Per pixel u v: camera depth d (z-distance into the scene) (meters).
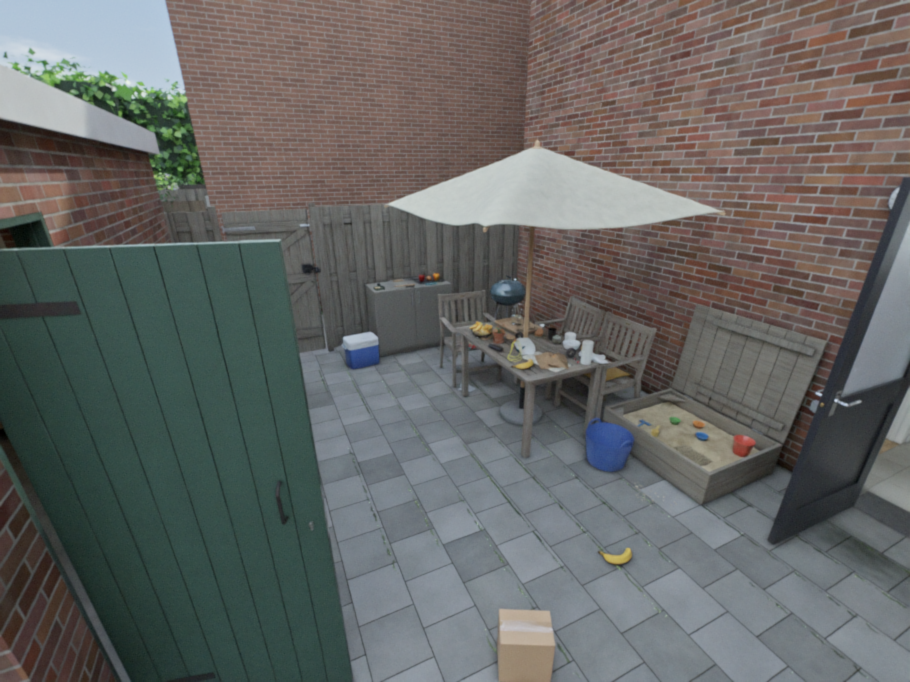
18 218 1.557
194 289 1.177
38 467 1.286
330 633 1.796
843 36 2.589
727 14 3.153
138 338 1.201
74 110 2.071
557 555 2.597
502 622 1.936
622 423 3.538
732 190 3.335
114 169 2.829
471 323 4.923
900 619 2.215
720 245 3.495
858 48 2.537
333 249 5.153
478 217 2.387
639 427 3.399
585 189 2.959
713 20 3.248
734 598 2.329
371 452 3.564
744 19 3.057
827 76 2.690
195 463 1.379
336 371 5.020
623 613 2.254
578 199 2.869
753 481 3.183
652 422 3.697
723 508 2.949
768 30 2.935
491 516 2.894
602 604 2.302
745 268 3.346
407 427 3.909
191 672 1.731
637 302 4.381
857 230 2.685
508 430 3.854
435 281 5.440
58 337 1.159
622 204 2.936
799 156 2.897
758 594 2.350
